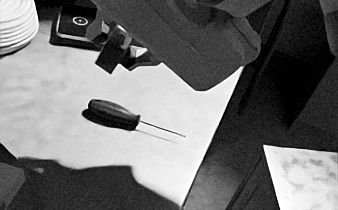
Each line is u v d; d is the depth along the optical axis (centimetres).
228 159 174.6
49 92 51.8
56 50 57.2
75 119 50.2
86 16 60.9
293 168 74.2
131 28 33.0
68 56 57.1
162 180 48.0
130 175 47.1
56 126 48.6
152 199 45.9
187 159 51.2
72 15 60.0
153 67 60.9
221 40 33.8
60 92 52.3
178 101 57.7
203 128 55.6
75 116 50.5
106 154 48.1
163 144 51.7
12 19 50.4
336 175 76.3
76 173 45.2
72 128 49.1
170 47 34.9
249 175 82.3
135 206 44.7
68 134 48.4
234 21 33.2
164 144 51.7
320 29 195.9
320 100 176.2
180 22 32.5
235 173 170.6
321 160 77.8
